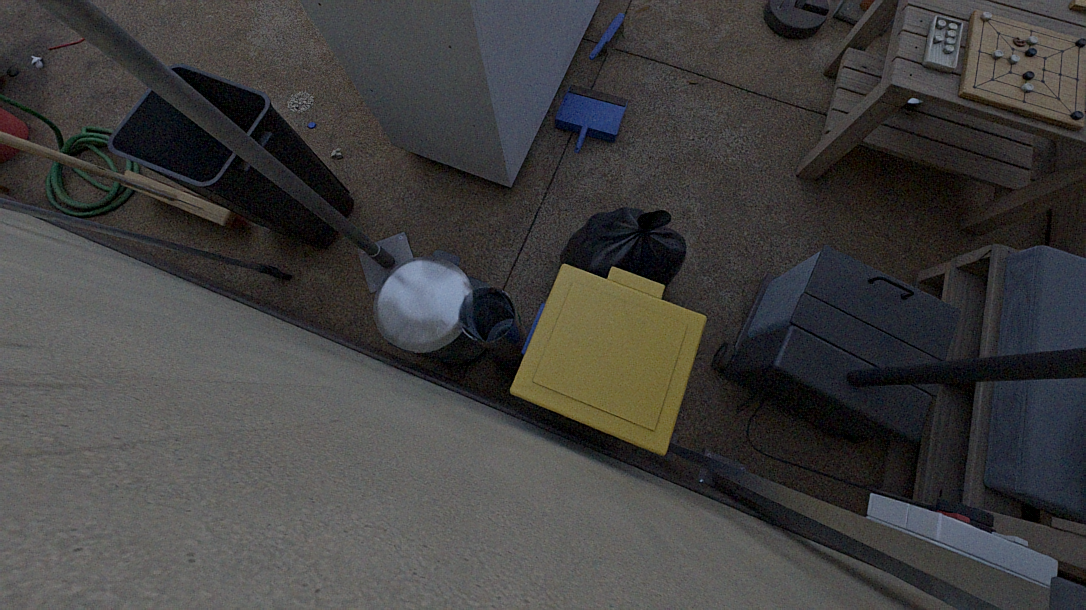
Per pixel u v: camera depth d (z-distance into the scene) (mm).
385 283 937
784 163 1450
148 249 1359
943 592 472
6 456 122
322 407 328
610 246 1033
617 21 1546
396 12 804
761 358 1032
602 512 359
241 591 107
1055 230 1344
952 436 1059
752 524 738
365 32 895
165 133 1009
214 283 1194
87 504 116
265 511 148
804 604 326
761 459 1185
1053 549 750
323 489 184
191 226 1381
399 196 1413
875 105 1084
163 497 132
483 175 1336
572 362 739
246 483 162
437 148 1281
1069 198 1121
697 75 1552
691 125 1492
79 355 227
